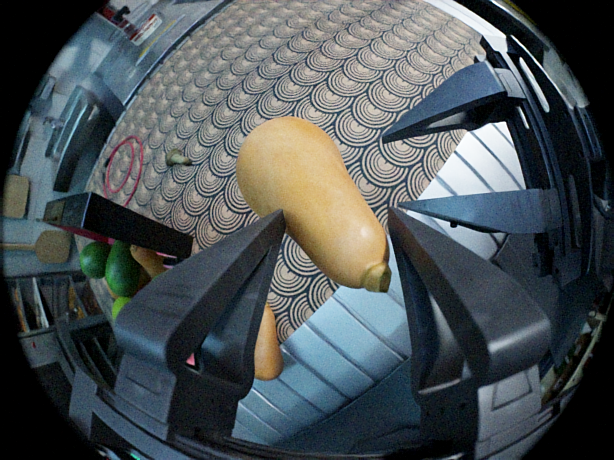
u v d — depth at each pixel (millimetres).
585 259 50
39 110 313
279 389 346
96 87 589
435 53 306
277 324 348
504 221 74
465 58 292
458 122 102
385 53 325
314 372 343
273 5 378
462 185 301
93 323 837
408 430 248
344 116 338
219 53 395
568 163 57
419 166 315
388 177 323
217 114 382
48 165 552
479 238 294
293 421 340
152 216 405
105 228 153
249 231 80
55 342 514
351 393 323
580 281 186
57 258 825
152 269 299
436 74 307
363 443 260
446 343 60
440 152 308
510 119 90
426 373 59
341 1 344
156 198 404
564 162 60
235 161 370
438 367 59
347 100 337
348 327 329
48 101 343
